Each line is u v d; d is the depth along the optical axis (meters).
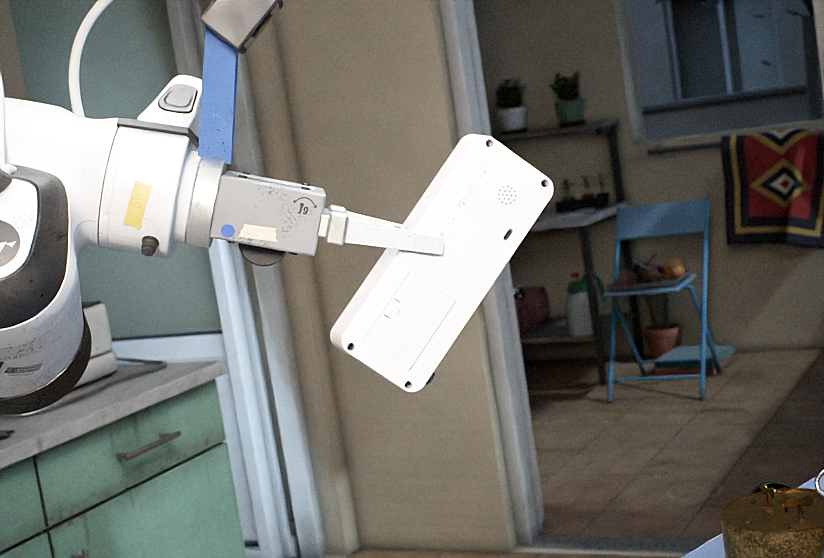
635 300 6.096
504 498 3.776
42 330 0.813
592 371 5.984
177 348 3.975
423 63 3.635
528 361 6.415
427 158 3.681
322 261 3.900
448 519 3.861
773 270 5.820
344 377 3.938
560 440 4.897
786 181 5.576
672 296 6.053
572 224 5.574
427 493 3.878
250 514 3.976
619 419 5.072
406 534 3.937
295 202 0.857
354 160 3.790
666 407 5.149
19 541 2.174
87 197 0.840
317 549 3.949
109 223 0.848
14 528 2.167
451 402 3.786
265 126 3.818
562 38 6.072
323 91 3.796
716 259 5.928
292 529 4.113
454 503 3.842
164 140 0.856
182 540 2.546
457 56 3.639
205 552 2.606
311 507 3.932
